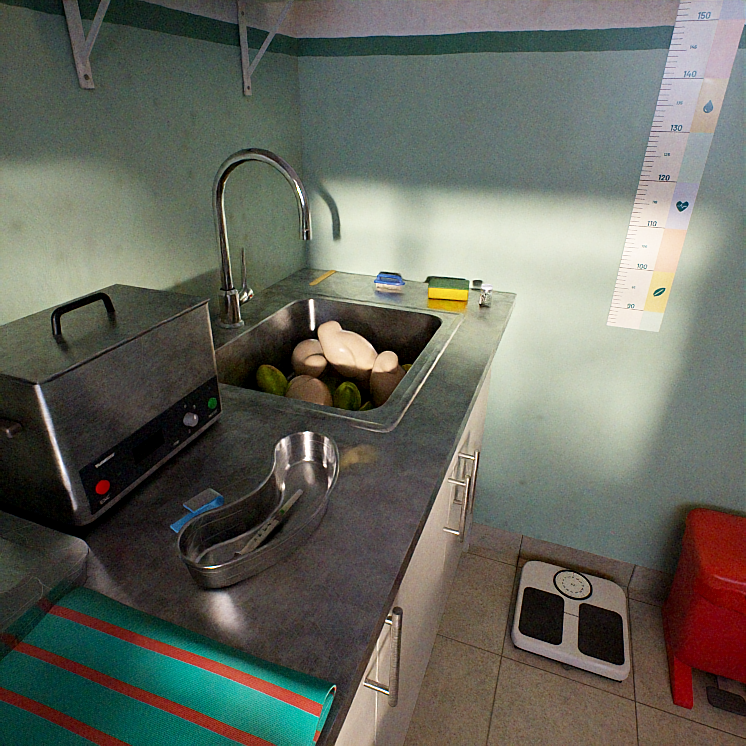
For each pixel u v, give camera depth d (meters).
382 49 1.258
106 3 0.727
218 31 1.049
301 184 0.941
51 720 0.399
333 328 1.076
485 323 1.170
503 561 1.731
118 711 0.405
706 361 1.285
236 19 1.093
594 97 1.146
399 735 1.017
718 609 1.248
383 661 0.748
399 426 0.788
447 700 1.323
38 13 0.714
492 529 1.738
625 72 1.108
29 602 0.455
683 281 1.231
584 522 1.600
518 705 1.314
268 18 1.195
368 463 0.705
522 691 1.346
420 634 1.050
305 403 0.841
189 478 0.673
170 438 0.683
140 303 0.692
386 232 1.444
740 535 1.299
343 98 1.338
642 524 1.533
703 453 1.382
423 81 1.255
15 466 0.568
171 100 0.964
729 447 1.351
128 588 0.519
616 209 1.220
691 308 1.248
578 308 1.343
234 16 1.085
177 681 0.425
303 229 0.968
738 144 1.089
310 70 1.339
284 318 1.247
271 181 1.320
